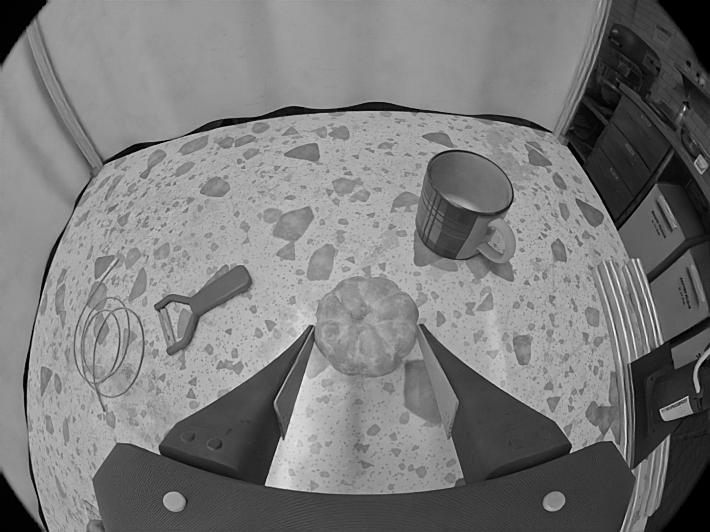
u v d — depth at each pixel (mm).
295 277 286
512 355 240
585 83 291
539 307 262
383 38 337
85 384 215
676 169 643
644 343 217
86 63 225
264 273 289
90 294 277
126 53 245
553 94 369
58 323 252
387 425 216
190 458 56
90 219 350
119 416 204
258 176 360
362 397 229
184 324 261
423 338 147
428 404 224
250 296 276
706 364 80
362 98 439
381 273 286
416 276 284
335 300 154
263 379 101
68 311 263
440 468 194
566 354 234
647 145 716
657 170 696
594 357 227
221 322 263
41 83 163
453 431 86
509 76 365
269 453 76
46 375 208
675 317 613
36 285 269
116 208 355
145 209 346
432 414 219
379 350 140
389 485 189
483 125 422
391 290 155
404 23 303
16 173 181
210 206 338
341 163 366
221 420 72
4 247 178
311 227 315
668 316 667
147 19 206
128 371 232
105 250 313
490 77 366
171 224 327
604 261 253
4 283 173
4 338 159
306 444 209
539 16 236
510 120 1838
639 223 885
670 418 109
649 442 127
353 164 364
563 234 308
